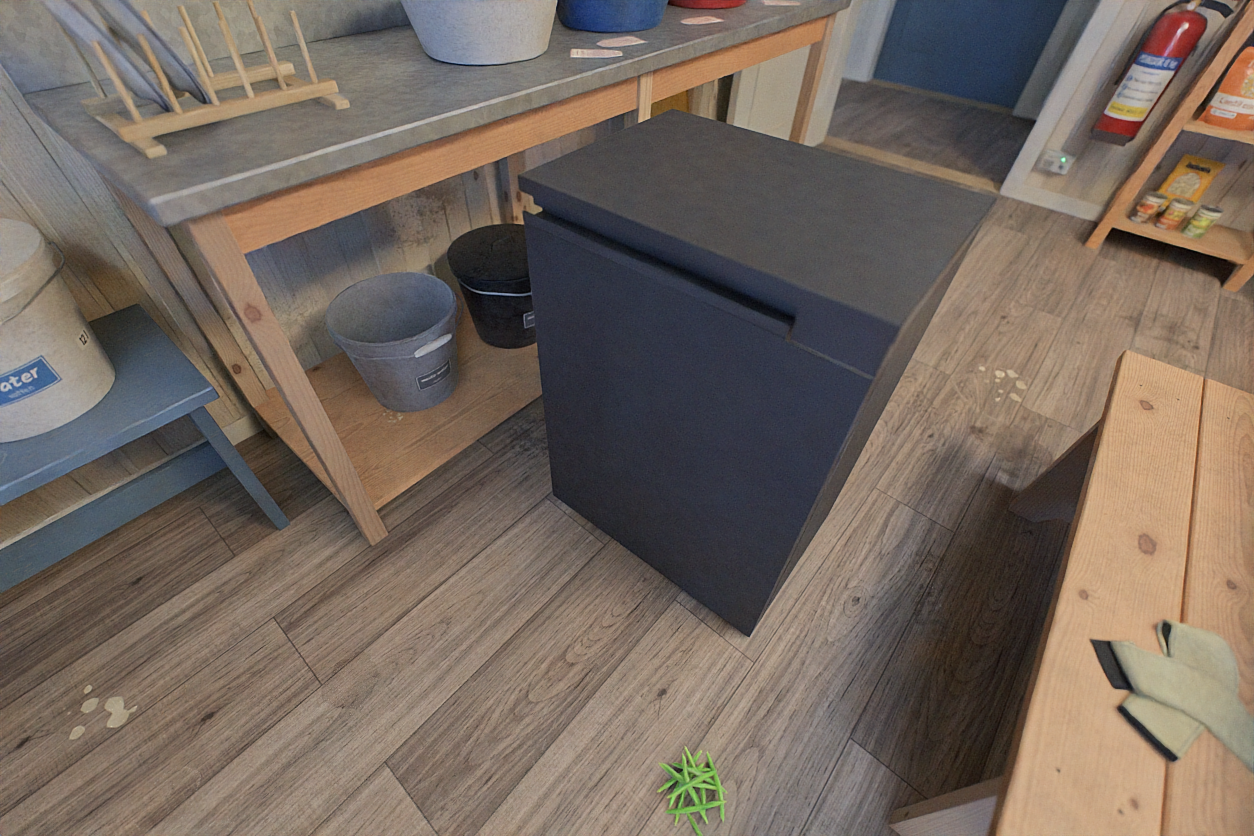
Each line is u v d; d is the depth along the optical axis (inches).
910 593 49.29
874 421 40.57
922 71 151.55
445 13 39.61
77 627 45.91
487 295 58.05
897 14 148.54
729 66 57.75
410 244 64.61
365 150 32.51
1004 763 40.18
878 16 148.77
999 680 44.22
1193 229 85.98
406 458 52.91
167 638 45.41
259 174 29.00
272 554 50.90
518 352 64.23
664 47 47.93
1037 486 52.48
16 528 48.66
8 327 32.26
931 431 63.17
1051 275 87.19
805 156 34.85
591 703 42.52
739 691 43.31
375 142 32.72
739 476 34.55
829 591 49.29
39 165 39.00
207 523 53.08
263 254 53.04
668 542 45.22
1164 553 32.74
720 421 32.82
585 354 37.92
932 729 41.66
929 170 115.03
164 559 50.36
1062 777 24.68
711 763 39.45
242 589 48.48
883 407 41.24
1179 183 87.65
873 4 148.34
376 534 51.18
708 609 47.93
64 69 37.27
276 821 37.08
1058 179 100.98
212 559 50.45
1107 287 85.03
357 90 38.25
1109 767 24.98
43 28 35.73
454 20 39.95
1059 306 81.20
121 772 38.87
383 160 34.99
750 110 98.10
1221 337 76.59
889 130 131.56
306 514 53.98
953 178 112.39
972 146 125.25
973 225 28.74
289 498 55.25
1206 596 30.87
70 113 34.15
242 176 28.50
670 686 43.48
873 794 38.72
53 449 35.80
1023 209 103.33
